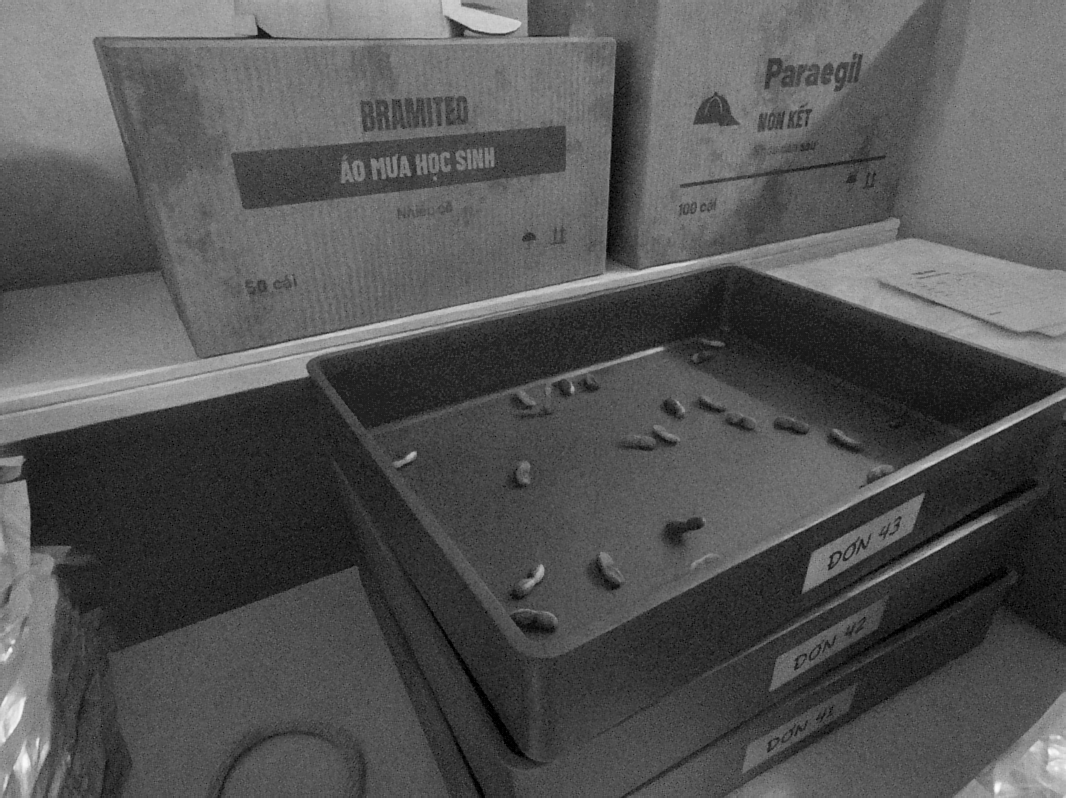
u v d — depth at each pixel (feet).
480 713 1.085
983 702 1.690
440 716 1.369
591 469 1.658
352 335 1.933
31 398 1.603
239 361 1.805
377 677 1.757
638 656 1.002
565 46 1.920
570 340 2.060
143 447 2.613
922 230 3.113
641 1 2.039
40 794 1.172
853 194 2.780
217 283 1.693
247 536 3.000
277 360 1.857
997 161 2.783
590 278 2.319
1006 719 1.650
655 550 1.400
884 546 1.318
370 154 1.752
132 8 2.156
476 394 1.955
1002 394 1.672
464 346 1.864
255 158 1.616
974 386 1.724
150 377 1.712
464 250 2.014
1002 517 1.529
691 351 2.261
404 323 1.998
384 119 1.734
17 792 1.141
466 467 1.668
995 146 2.776
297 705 1.687
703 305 2.312
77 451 2.503
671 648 1.045
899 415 1.821
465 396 1.937
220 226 1.643
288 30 1.730
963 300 2.051
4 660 1.099
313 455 2.991
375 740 1.603
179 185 1.563
